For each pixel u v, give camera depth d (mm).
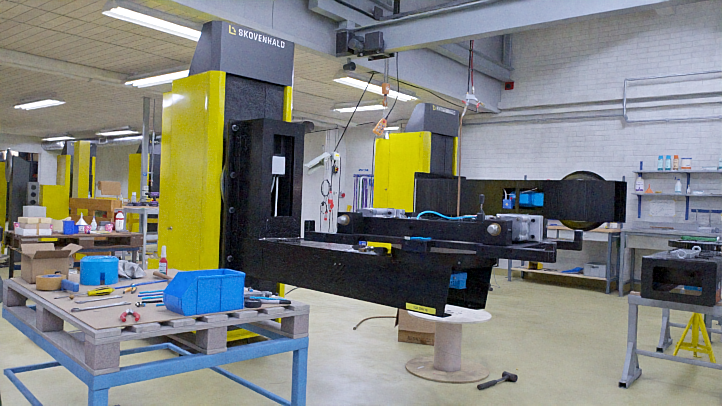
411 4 6798
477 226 2451
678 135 7304
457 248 2407
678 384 3609
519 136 8677
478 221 2651
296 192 3835
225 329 1905
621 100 7741
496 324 5201
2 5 4546
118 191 8223
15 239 5620
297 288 6811
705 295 3196
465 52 7575
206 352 1862
